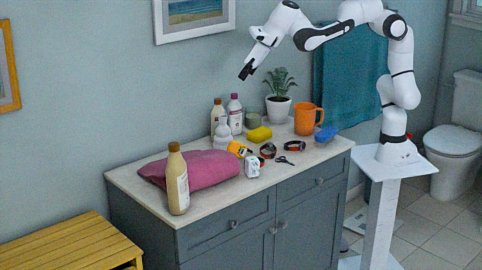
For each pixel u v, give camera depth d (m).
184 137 2.396
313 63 2.852
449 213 3.385
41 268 1.781
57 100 1.915
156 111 2.245
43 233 1.976
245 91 2.568
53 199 2.028
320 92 2.898
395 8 3.242
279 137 2.454
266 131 2.429
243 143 2.394
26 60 1.783
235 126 2.451
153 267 2.060
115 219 2.206
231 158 2.065
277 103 2.531
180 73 2.269
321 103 2.834
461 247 3.037
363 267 2.735
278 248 2.281
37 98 1.857
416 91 2.227
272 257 2.272
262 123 2.601
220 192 2.002
